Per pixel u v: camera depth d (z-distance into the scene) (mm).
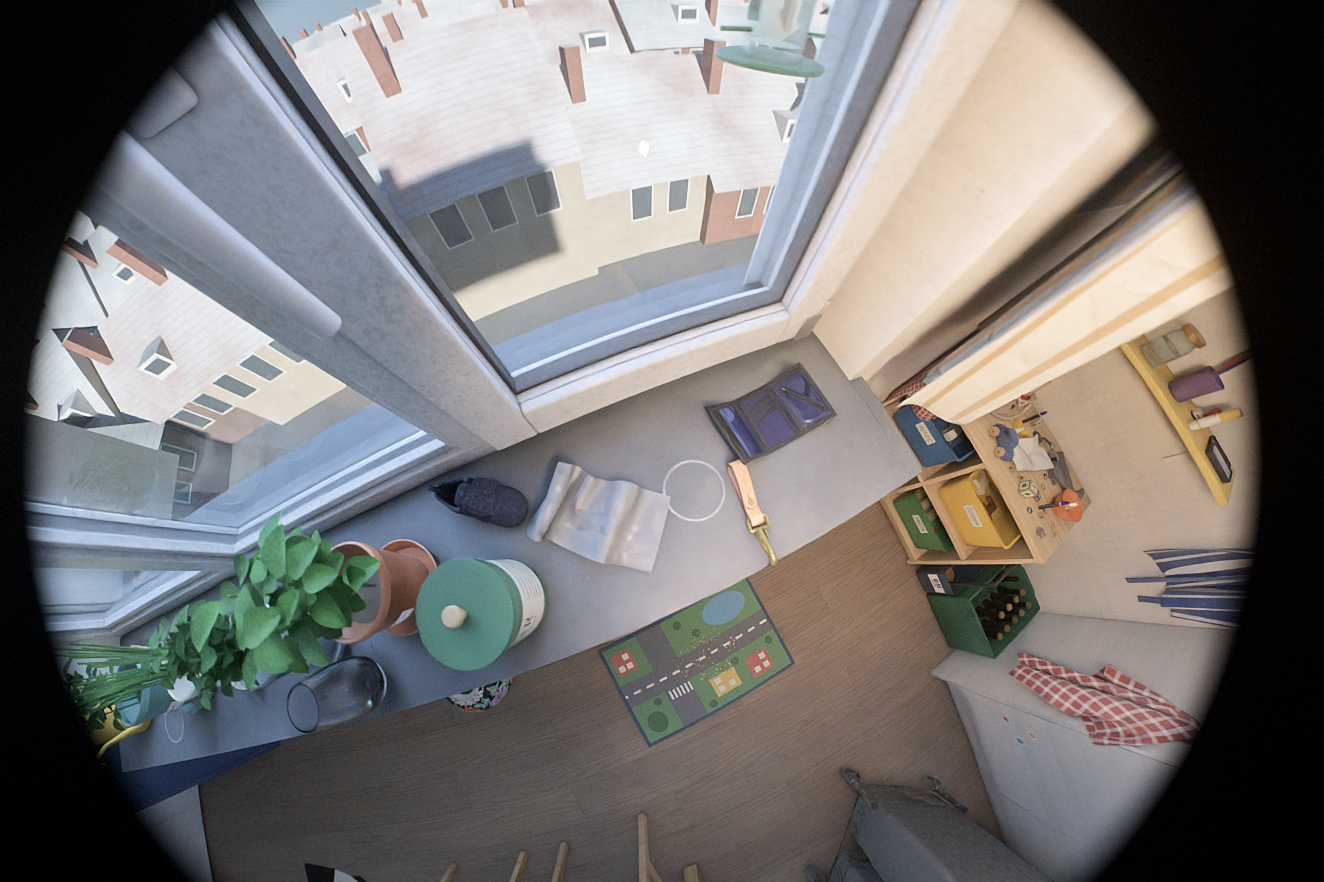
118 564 196
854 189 224
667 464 426
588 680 1078
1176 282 106
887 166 195
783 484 414
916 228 260
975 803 800
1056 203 163
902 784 874
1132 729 334
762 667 1072
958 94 137
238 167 68
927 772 879
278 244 100
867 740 953
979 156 171
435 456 402
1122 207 206
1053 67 93
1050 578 827
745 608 1147
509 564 334
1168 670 367
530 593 320
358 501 384
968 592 944
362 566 271
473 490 353
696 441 436
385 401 255
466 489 352
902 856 535
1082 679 489
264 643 163
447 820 871
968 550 890
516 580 305
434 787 916
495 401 309
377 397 258
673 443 436
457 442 376
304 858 738
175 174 55
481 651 250
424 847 821
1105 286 151
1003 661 816
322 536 398
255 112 58
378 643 350
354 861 765
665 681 1068
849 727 977
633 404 456
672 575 381
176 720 280
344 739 957
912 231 266
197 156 56
